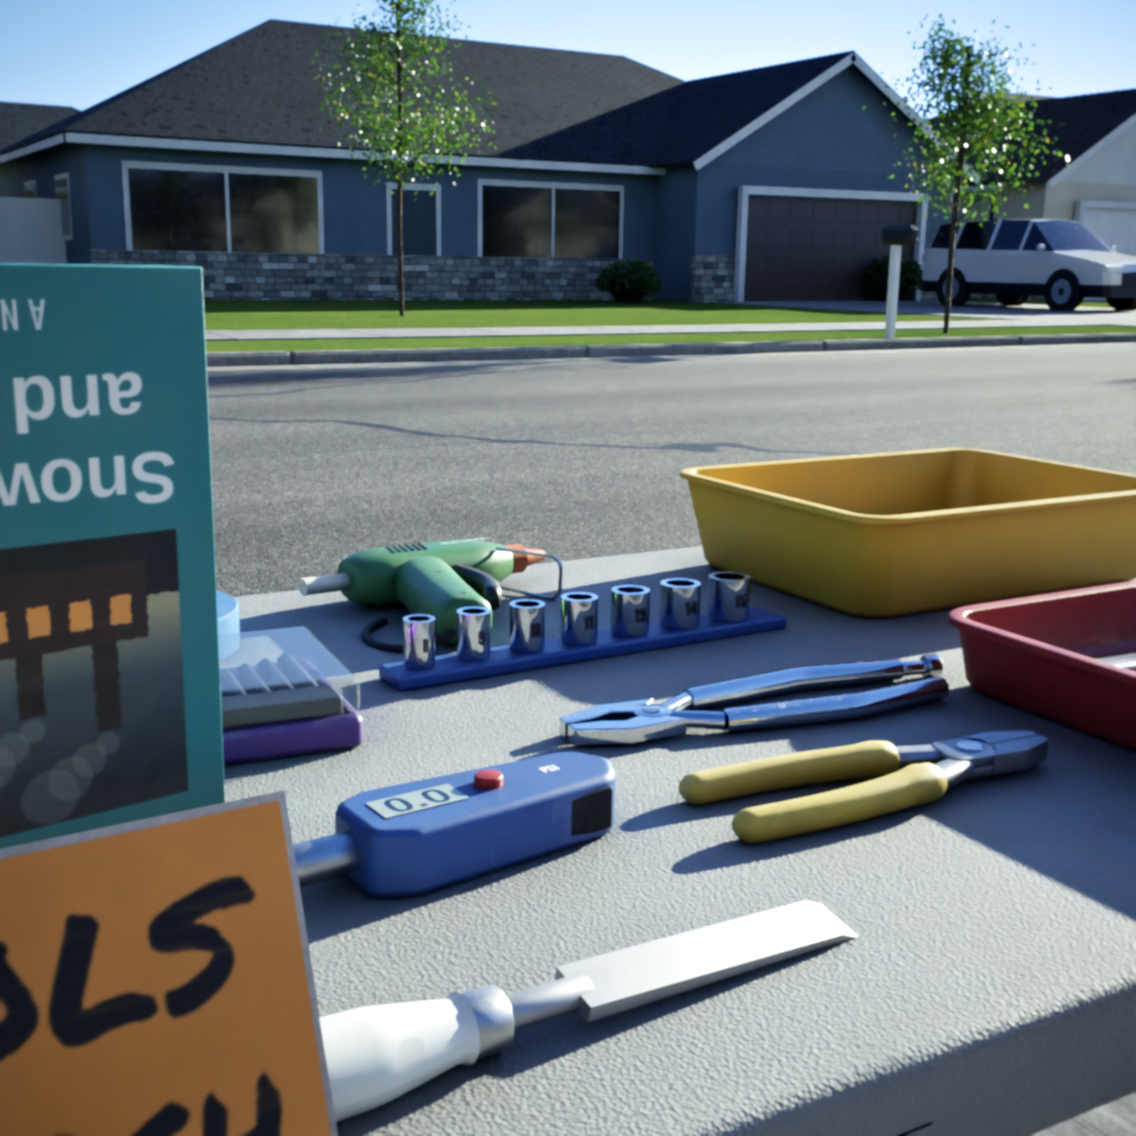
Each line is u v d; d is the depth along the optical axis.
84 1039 0.304
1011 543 0.886
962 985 0.426
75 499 0.476
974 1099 0.402
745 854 0.516
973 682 0.709
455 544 0.898
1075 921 0.469
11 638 0.471
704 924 0.461
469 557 0.889
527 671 0.739
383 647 0.773
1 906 0.300
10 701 0.475
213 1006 0.320
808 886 0.491
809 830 0.532
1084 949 0.450
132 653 0.500
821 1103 0.371
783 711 0.651
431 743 0.628
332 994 0.415
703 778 0.558
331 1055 0.347
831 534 0.853
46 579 0.475
